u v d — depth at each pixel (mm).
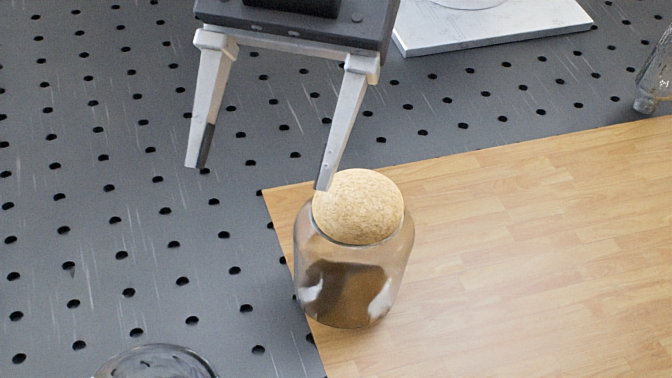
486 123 842
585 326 676
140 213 736
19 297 668
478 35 918
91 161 777
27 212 730
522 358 652
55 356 633
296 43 399
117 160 780
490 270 711
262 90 860
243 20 383
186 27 928
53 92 841
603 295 698
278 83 869
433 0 956
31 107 824
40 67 867
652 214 766
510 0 969
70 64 873
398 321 670
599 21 977
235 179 771
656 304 695
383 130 827
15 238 717
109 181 761
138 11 944
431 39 909
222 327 658
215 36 397
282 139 811
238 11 383
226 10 383
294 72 883
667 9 1002
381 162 796
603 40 951
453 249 725
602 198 776
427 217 749
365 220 509
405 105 859
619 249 734
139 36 912
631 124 851
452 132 830
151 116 824
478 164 799
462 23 933
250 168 781
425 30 920
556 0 974
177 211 740
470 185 779
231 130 816
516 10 956
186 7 954
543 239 738
